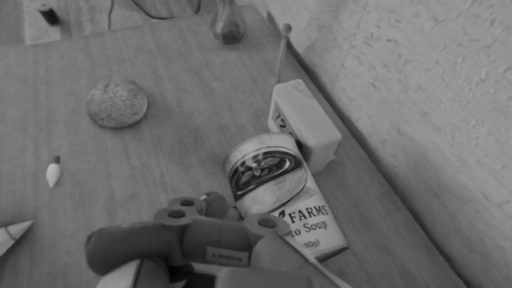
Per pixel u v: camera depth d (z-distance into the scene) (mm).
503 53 205
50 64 413
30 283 255
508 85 207
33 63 412
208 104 384
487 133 228
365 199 315
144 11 674
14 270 261
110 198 303
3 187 304
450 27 229
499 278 263
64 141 340
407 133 304
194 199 146
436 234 308
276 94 304
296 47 469
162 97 387
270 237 93
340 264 276
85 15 667
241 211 250
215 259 97
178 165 329
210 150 342
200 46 451
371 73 327
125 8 690
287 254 85
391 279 270
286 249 86
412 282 269
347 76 369
